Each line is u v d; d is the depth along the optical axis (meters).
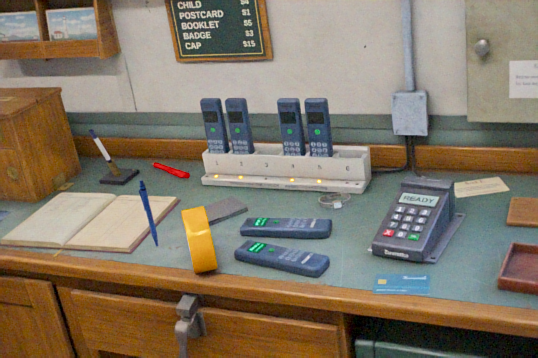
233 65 1.530
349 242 1.206
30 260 1.311
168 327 1.243
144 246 1.296
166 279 1.187
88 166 1.720
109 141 1.746
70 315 1.364
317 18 1.406
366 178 1.390
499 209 1.240
